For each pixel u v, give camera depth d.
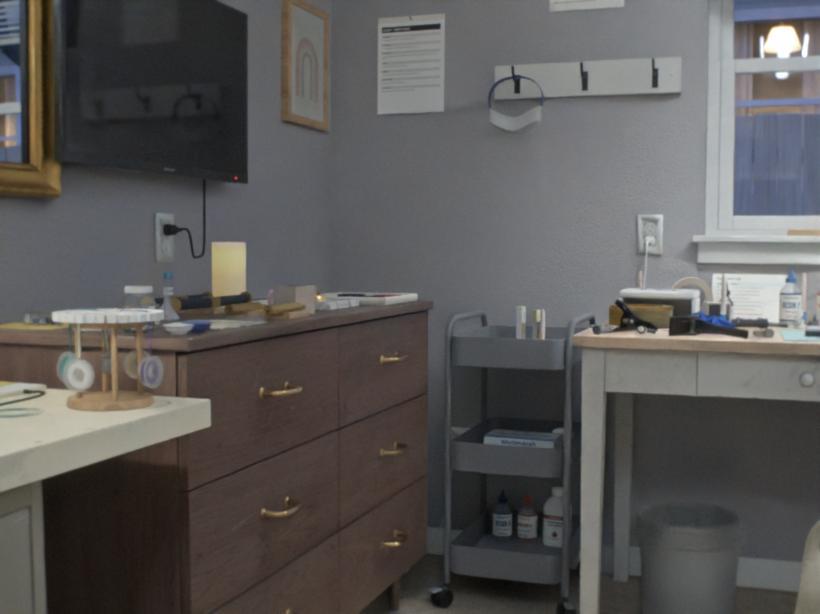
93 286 2.102
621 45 2.895
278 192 2.885
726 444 2.869
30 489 1.133
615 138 2.918
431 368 3.151
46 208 1.956
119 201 2.179
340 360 2.135
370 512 2.320
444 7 3.063
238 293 2.313
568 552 2.603
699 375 2.286
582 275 2.976
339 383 2.133
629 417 2.878
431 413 3.160
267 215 2.826
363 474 2.273
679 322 2.325
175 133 2.253
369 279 3.201
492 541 2.976
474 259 3.082
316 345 2.019
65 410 1.354
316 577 2.047
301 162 3.020
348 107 3.188
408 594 2.807
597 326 2.345
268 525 1.842
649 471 2.946
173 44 2.233
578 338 2.337
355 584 2.245
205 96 2.368
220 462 1.674
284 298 2.106
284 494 1.901
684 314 2.762
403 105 3.120
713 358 2.274
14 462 1.079
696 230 2.859
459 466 2.659
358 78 3.170
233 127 2.496
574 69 2.927
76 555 1.663
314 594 2.040
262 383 1.807
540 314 2.783
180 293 2.418
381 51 3.134
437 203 3.110
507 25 3.002
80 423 1.256
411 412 2.569
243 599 1.759
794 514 2.818
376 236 3.184
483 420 3.028
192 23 2.303
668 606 2.429
